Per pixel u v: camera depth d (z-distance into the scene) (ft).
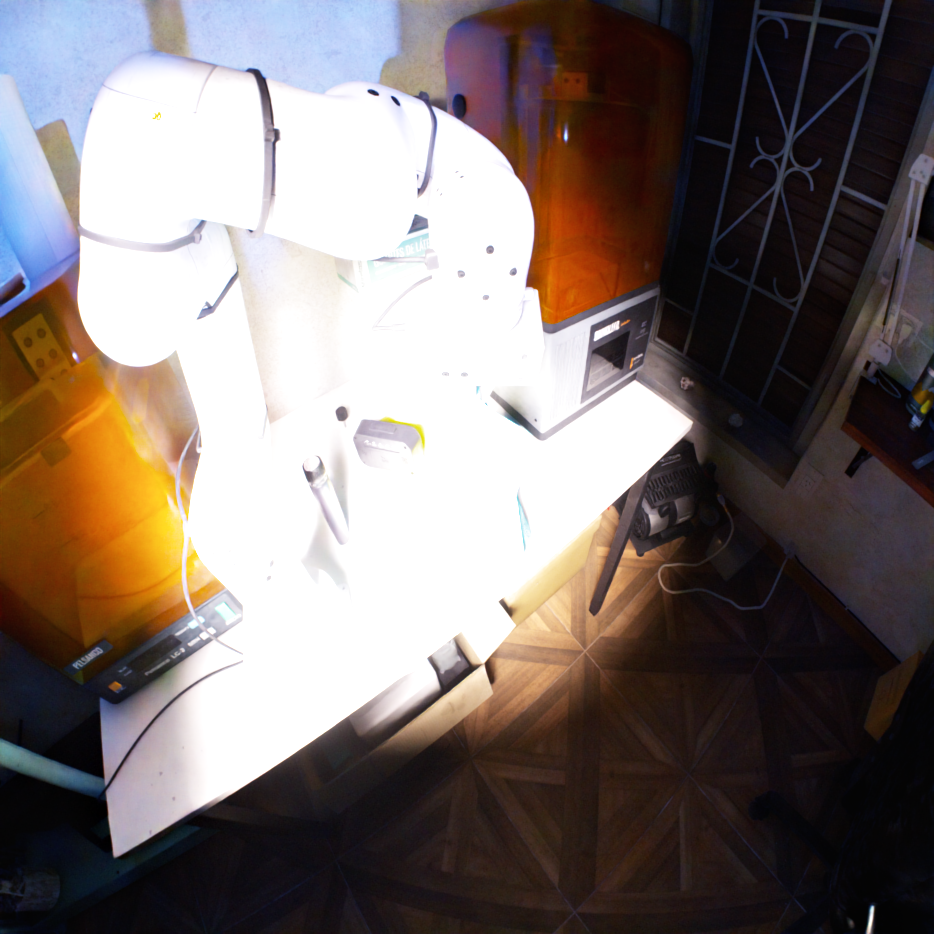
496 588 1.806
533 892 2.549
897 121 1.888
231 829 1.603
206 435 1.151
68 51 0.887
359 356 3.032
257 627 1.433
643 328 2.367
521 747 3.345
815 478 3.510
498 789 3.117
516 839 2.837
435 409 2.631
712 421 4.500
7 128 0.589
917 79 1.581
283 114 0.493
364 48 1.788
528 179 2.090
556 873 2.634
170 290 0.576
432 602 1.772
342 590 1.799
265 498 1.134
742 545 4.550
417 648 1.635
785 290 3.623
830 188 2.705
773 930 2.003
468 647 3.366
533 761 3.258
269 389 2.664
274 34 1.464
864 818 1.267
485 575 1.851
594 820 2.884
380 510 2.120
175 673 1.514
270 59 1.535
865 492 3.034
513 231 0.739
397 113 0.648
